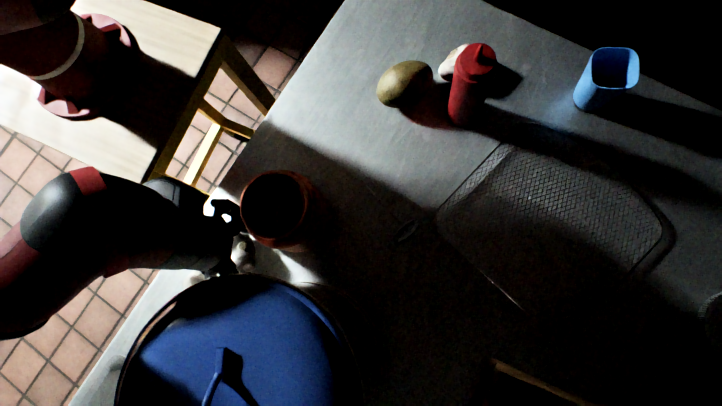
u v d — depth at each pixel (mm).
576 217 671
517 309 657
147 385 397
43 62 682
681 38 1604
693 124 674
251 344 391
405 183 717
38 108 806
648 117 685
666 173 666
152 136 762
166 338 406
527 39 737
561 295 651
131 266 448
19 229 387
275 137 765
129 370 411
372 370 536
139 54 798
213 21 1890
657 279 639
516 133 709
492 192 696
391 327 677
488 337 655
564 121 702
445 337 663
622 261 650
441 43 757
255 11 1872
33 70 689
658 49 1606
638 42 1621
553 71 720
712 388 603
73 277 398
